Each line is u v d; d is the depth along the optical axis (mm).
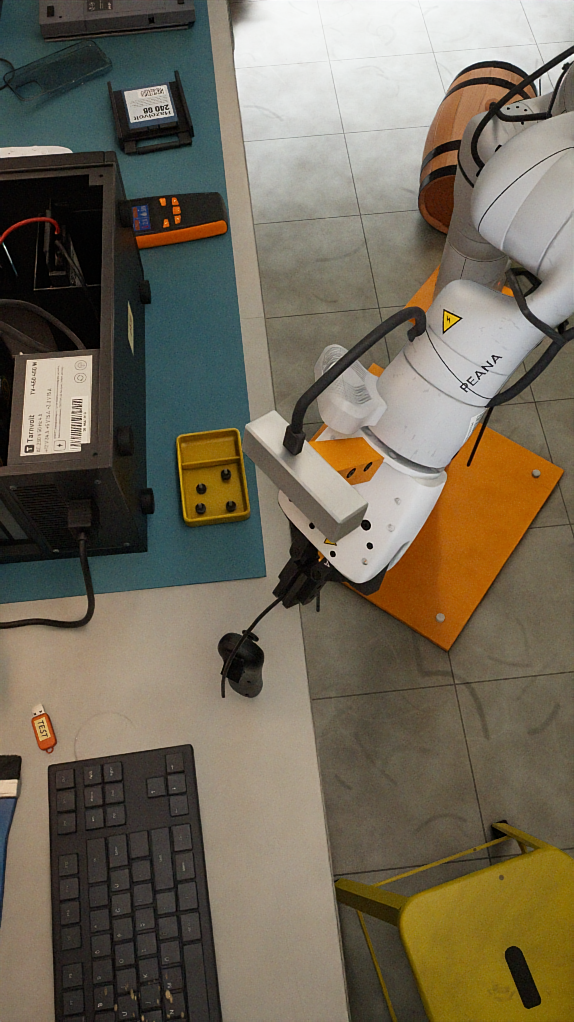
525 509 1800
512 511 1799
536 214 452
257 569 843
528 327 478
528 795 1547
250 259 1033
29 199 879
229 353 966
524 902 1054
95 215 904
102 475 697
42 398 739
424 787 1556
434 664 1661
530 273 515
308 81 2461
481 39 2536
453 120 2000
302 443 482
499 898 1056
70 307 876
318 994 676
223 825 735
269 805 742
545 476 1836
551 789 1551
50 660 806
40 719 772
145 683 794
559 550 1769
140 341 932
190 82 1182
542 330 480
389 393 532
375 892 1222
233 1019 669
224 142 1128
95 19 1203
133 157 1115
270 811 740
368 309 2071
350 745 1592
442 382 510
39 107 1163
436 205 2103
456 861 1498
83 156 851
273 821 736
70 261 815
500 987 1012
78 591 835
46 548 823
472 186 996
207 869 720
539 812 1533
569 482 1842
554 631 1689
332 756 1584
